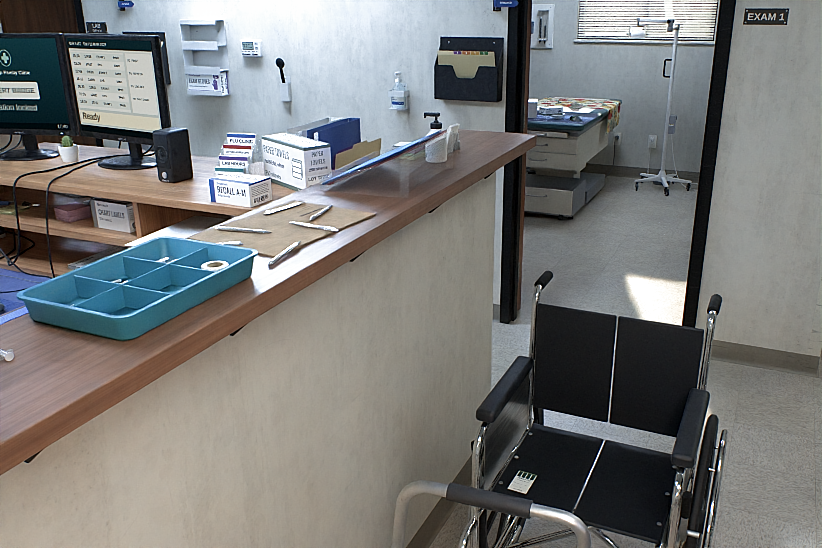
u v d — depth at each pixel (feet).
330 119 8.776
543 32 23.802
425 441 8.006
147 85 7.676
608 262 16.886
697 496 6.406
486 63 12.315
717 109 11.260
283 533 5.669
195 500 4.676
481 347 9.244
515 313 14.032
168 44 15.164
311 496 5.974
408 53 13.075
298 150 6.869
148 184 7.402
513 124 12.650
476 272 8.707
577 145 19.122
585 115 20.047
